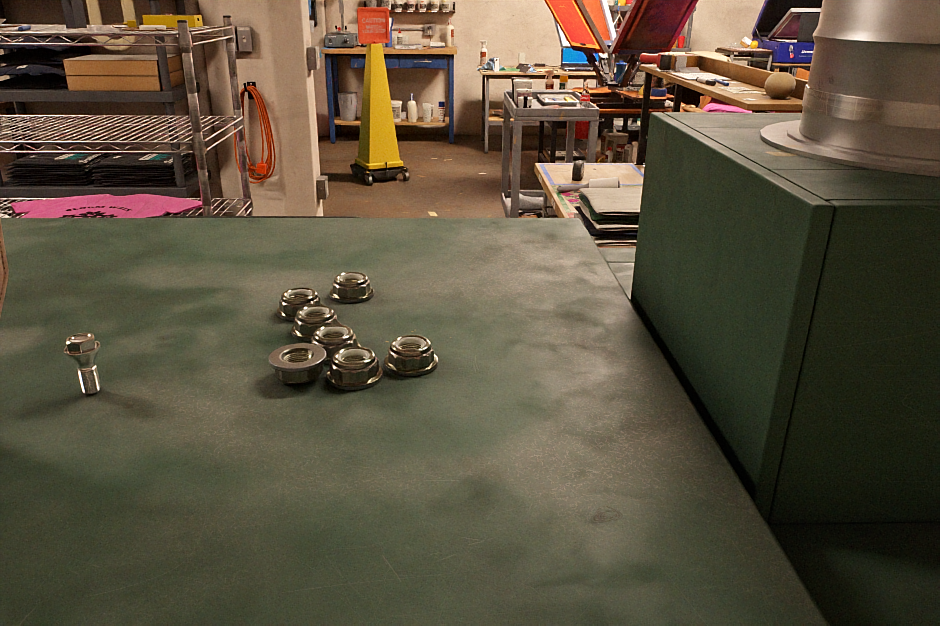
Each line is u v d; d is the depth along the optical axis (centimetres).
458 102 789.4
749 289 44.9
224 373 54.2
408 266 75.8
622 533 38.4
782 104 193.5
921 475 44.0
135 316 63.5
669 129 60.7
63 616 33.0
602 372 54.8
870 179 42.5
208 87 364.1
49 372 54.1
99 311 64.5
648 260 67.0
